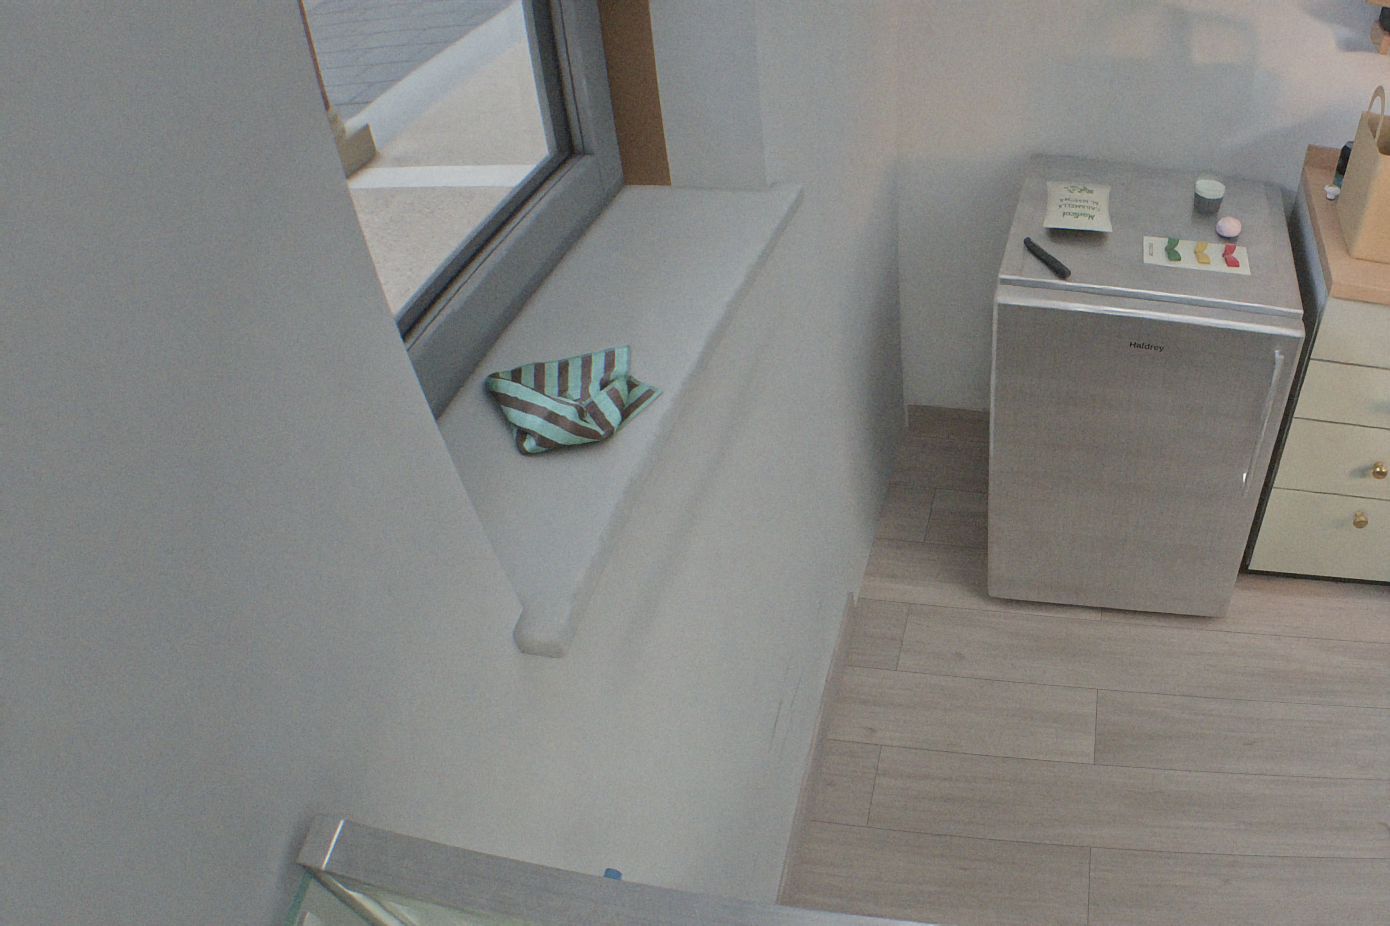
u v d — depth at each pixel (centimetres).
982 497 246.6
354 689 49.5
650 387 93.6
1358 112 199.6
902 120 196.7
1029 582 216.1
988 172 207.3
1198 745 207.5
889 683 204.3
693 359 98.0
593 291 103.5
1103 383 176.8
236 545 38.1
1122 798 195.6
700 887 119.6
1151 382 177.0
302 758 43.9
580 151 106.9
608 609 90.2
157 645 32.0
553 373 92.2
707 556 119.0
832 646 196.0
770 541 146.9
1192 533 206.2
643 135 116.2
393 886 41.8
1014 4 179.7
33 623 23.8
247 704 39.1
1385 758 212.7
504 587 69.3
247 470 38.6
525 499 80.7
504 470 82.5
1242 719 213.9
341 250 44.3
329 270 43.6
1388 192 171.0
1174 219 190.2
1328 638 233.9
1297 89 195.6
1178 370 175.3
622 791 94.7
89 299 25.7
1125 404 180.6
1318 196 197.5
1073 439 186.3
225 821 36.5
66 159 22.7
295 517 43.1
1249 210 198.2
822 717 186.4
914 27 181.6
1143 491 196.9
